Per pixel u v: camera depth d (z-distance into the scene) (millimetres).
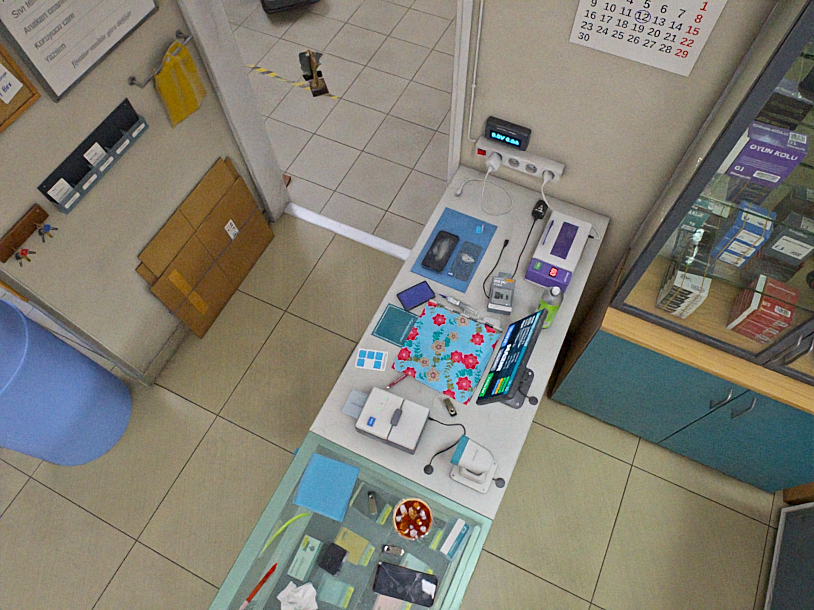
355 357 1571
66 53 1532
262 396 2509
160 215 2164
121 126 1817
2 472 2359
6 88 1417
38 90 1512
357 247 2876
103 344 2144
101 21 1592
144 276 2196
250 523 2259
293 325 2673
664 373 1792
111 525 2260
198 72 2049
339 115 3312
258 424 2449
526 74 1475
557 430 2426
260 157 2581
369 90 3408
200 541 2228
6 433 1900
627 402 2099
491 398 1327
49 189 1661
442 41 3614
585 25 1281
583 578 2156
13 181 1548
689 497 2292
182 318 2462
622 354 1810
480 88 1584
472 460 1270
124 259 2075
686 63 1250
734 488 2306
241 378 2551
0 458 2388
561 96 1484
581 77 1408
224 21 2017
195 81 1960
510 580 2155
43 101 1538
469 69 1545
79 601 2129
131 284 2164
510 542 2219
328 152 3179
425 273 1694
